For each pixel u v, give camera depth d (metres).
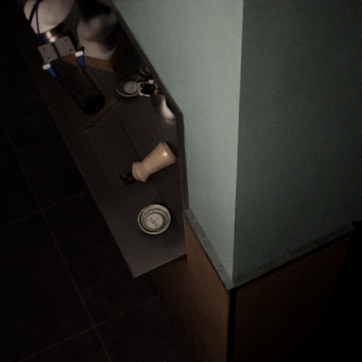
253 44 1.144
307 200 1.676
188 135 1.655
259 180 1.497
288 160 1.487
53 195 3.393
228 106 1.311
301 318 2.273
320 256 1.931
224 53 1.218
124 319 3.071
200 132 1.552
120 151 2.346
